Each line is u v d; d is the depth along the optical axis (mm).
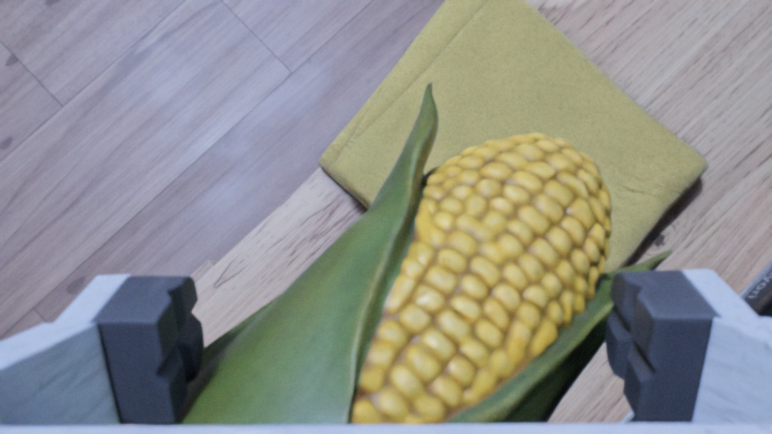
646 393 94
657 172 423
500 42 428
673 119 453
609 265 417
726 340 87
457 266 101
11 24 957
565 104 427
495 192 110
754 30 463
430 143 115
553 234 108
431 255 103
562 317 105
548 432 56
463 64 426
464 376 95
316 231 432
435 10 995
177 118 957
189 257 937
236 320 423
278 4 983
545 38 429
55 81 952
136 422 97
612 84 429
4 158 937
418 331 96
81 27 963
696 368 92
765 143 455
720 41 461
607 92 428
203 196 947
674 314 90
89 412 91
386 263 100
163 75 962
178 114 957
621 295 102
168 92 960
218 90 964
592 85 428
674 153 423
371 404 91
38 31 959
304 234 431
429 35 431
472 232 105
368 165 403
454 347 96
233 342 112
